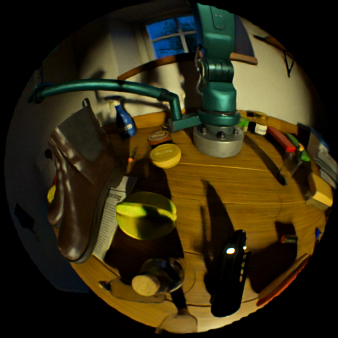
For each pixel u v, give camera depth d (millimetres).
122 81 130
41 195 226
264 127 234
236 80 227
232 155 224
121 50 241
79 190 130
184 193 186
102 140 176
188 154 266
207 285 65
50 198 188
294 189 107
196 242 119
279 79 112
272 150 209
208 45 78
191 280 77
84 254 87
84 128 127
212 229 128
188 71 265
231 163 213
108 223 156
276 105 203
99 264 96
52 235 223
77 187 128
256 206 129
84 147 134
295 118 167
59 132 85
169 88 338
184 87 320
